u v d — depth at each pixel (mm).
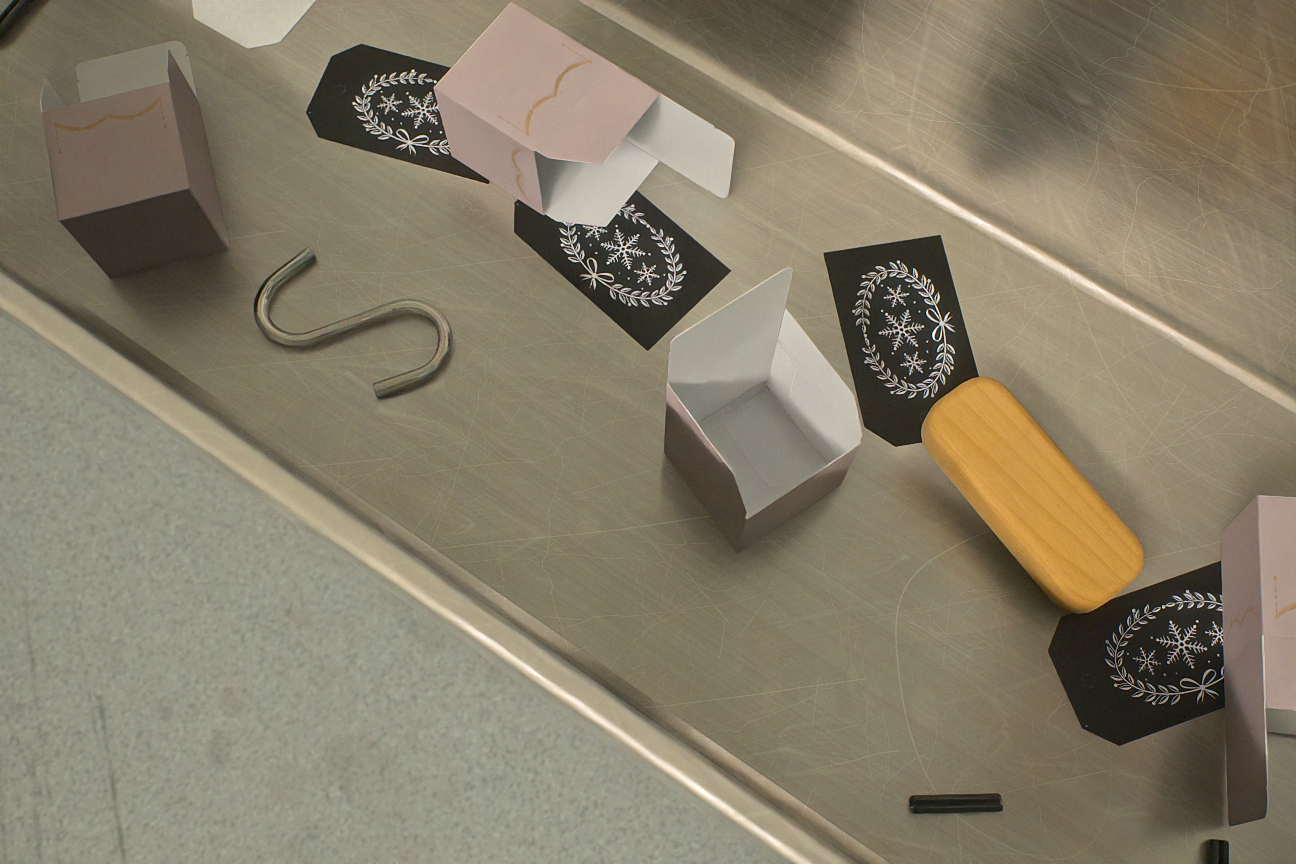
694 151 533
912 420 520
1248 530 466
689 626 493
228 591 1174
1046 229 533
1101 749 478
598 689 299
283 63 577
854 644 491
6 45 580
